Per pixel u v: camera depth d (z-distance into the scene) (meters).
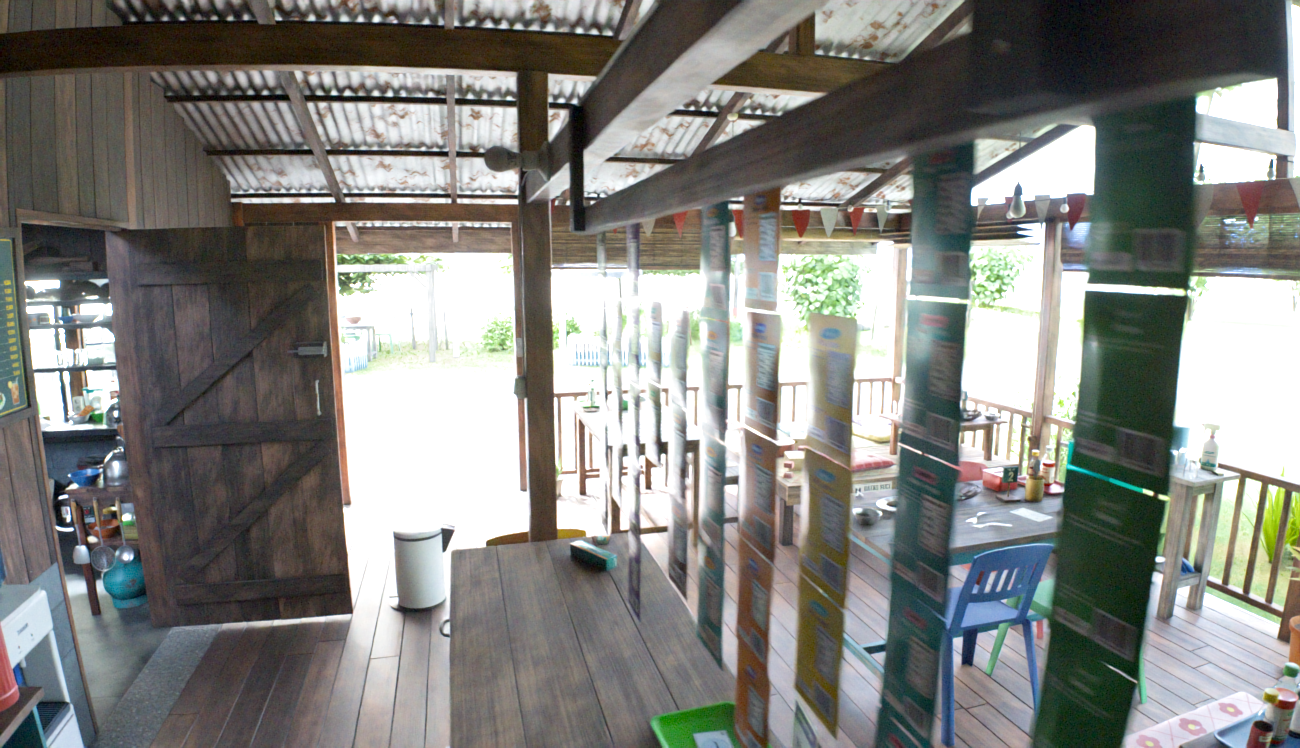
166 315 3.190
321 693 2.934
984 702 2.863
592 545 2.168
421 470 6.313
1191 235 0.233
